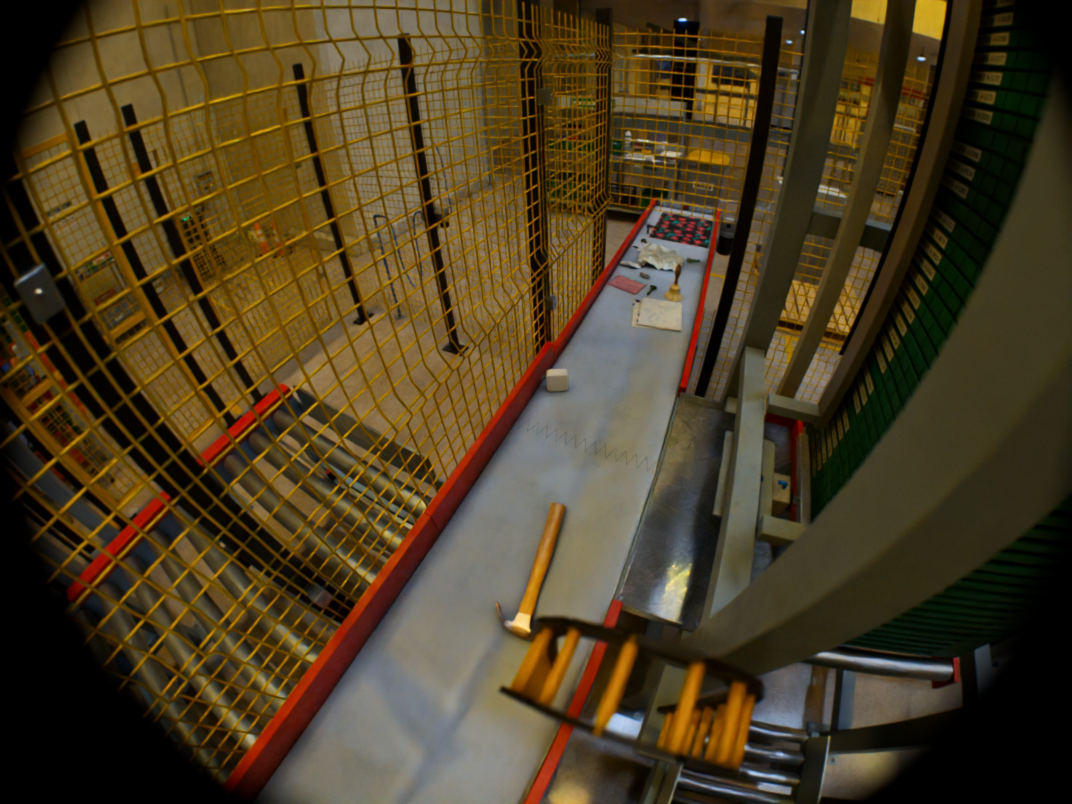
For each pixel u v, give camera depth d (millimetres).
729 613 407
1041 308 94
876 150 643
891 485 185
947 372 158
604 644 583
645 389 1237
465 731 507
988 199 351
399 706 534
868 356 702
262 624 758
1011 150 296
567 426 1127
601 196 1684
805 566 263
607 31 1316
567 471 1002
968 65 343
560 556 812
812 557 258
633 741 145
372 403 2437
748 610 349
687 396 1168
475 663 617
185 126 3865
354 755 443
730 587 557
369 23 3374
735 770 137
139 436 307
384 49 3685
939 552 149
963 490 125
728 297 1754
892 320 624
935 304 476
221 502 416
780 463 970
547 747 489
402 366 2735
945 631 405
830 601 215
